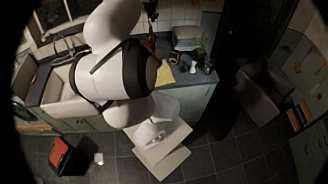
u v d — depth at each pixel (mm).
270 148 1664
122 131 1719
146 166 1492
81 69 236
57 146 1027
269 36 1543
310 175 1033
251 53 1790
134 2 269
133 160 1528
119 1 234
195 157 1604
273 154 1608
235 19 1287
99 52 236
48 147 1390
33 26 778
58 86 1211
